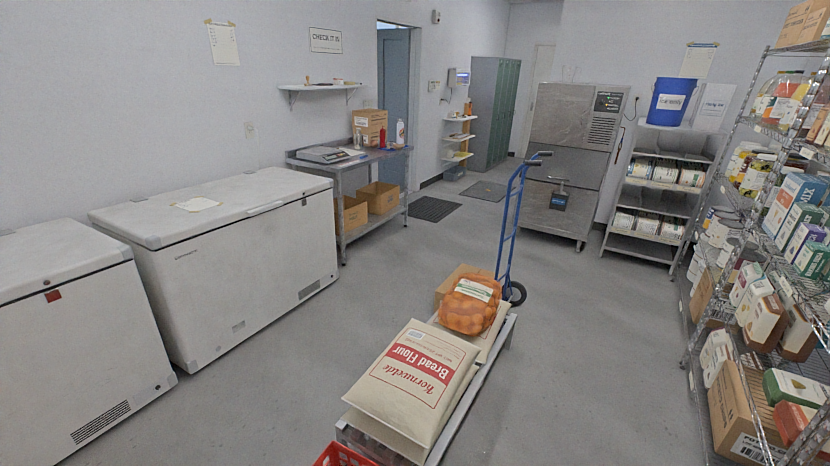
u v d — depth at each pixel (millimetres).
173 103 2244
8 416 1399
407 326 1807
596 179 3368
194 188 2347
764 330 1567
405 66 4604
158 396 1959
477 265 3392
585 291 3065
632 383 2175
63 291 1449
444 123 5517
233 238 2060
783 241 1561
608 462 1728
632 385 2161
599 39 3596
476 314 1900
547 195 3622
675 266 3532
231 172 2695
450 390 1500
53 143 1820
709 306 2101
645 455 1768
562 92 3377
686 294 3087
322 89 3257
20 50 1649
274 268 2383
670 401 2066
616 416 1962
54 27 1723
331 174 3638
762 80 3138
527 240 3931
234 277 2132
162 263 1756
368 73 3739
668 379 2215
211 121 2473
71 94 1833
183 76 2255
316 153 3004
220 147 2574
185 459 1660
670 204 3555
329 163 2974
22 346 1383
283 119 2976
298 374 2134
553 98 3433
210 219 1918
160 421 1827
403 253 3547
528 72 6889
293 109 3037
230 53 2466
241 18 2474
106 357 1645
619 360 2345
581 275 3303
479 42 5885
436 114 5233
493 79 5711
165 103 2206
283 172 2758
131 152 2118
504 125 6648
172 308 1861
